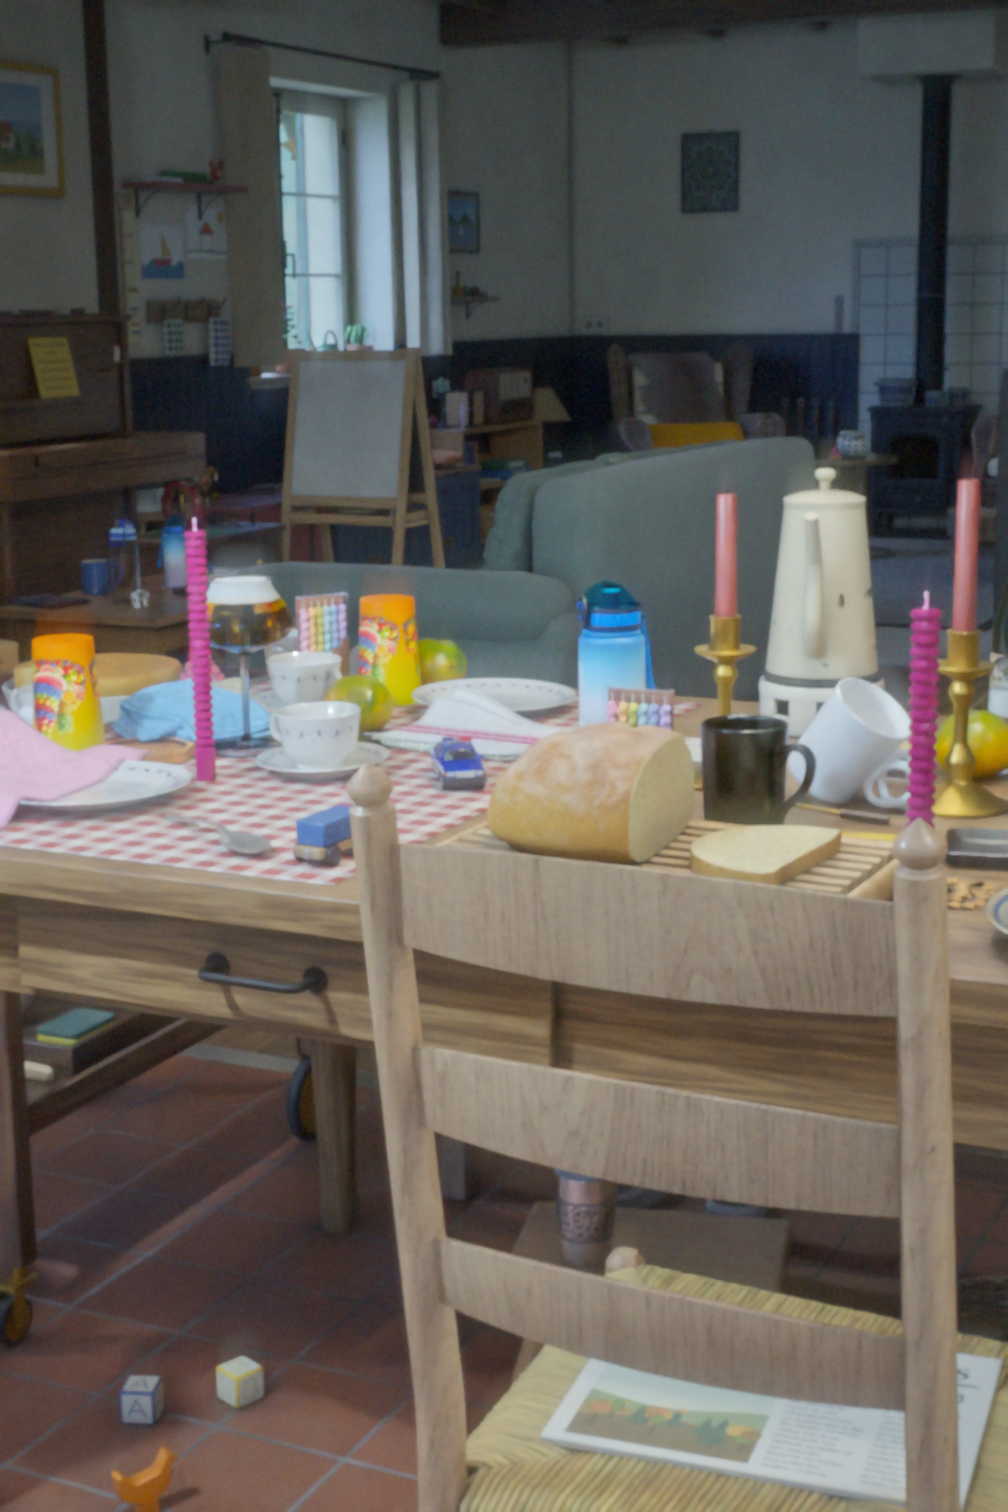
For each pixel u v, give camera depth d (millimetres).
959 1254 2765
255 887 1775
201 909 1799
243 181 8741
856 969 1144
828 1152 1187
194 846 1909
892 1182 1185
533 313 11563
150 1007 1918
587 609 2064
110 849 1904
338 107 9992
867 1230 2840
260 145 8686
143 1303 2665
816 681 2315
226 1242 2835
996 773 2116
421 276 10140
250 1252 2804
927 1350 1205
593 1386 1537
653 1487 1413
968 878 1768
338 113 9997
